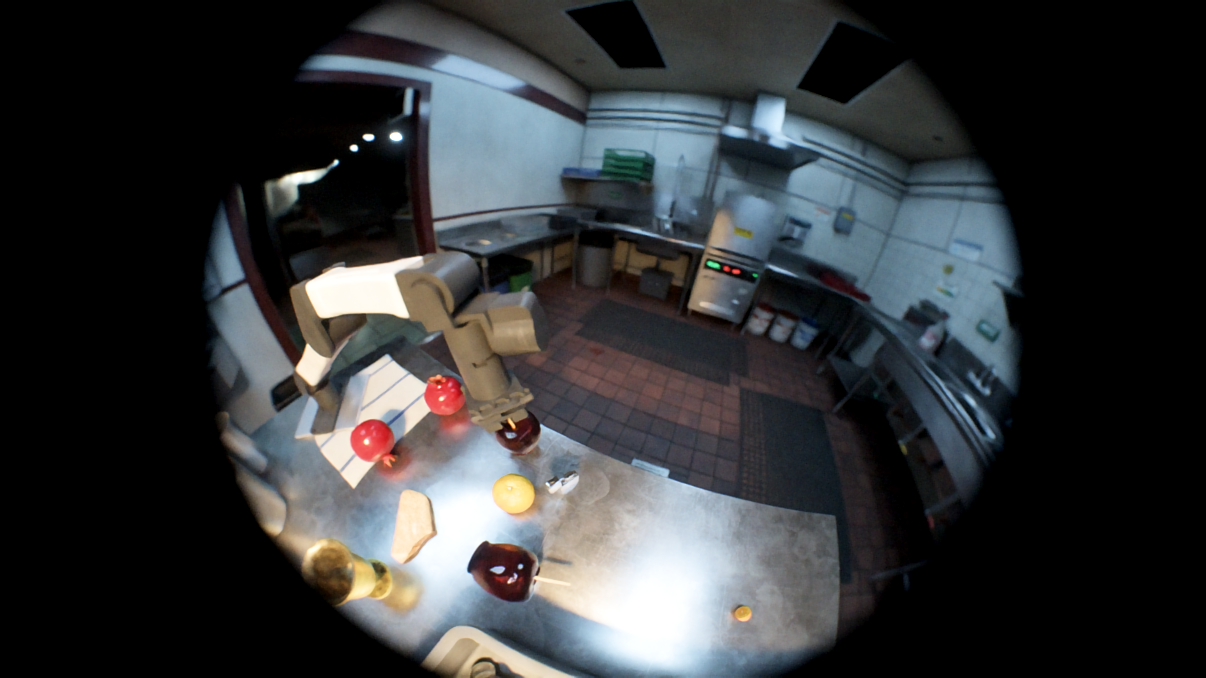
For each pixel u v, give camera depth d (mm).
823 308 2662
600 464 407
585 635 146
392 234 5324
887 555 482
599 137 2747
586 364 1921
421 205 1374
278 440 205
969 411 519
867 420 1524
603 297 3039
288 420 254
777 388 1892
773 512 319
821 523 279
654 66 1586
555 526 293
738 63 1202
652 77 1840
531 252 2884
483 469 355
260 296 509
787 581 196
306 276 2281
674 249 2553
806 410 1652
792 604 156
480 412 247
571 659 110
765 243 2086
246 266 396
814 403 1735
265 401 551
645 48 1280
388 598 110
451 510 273
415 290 179
